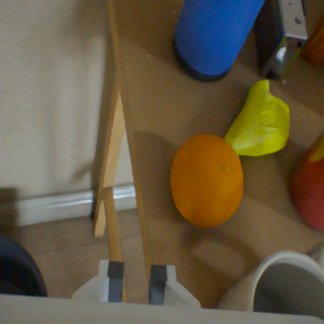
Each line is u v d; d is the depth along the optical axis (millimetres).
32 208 1031
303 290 332
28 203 1009
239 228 405
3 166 857
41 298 185
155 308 188
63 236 1117
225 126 444
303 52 502
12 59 605
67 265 1093
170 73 452
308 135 468
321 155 374
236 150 412
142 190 394
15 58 605
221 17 379
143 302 1106
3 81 640
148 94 435
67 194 1033
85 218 1150
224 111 451
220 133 439
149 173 402
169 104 437
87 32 596
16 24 552
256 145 415
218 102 453
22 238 1090
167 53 461
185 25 418
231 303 319
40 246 1093
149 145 414
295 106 478
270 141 417
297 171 417
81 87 699
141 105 428
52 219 1117
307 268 312
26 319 69
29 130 770
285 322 191
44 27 568
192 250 385
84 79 683
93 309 182
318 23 488
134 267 1134
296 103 480
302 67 503
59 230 1121
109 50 639
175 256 379
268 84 448
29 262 858
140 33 461
